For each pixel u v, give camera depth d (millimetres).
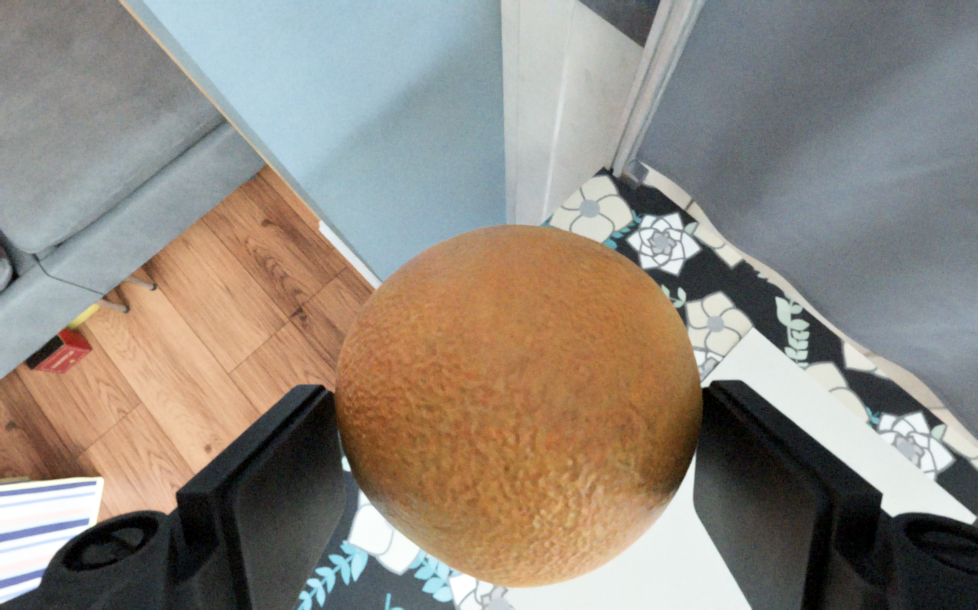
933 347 359
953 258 291
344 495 106
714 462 91
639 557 374
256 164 1235
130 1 452
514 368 70
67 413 1258
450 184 790
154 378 1271
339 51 440
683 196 552
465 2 513
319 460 92
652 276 437
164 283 1343
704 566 370
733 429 83
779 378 405
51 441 1240
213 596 62
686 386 80
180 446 1221
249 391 1250
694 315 426
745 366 409
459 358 71
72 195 980
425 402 72
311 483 89
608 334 74
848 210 328
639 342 75
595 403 70
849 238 345
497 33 592
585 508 71
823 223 351
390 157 615
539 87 615
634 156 447
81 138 993
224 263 1350
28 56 1053
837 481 61
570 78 568
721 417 87
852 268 360
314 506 90
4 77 1047
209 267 1349
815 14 261
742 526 80
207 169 1138
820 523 61
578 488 70
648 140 436
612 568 373
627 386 72
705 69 338
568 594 370
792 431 73
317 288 1317
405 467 74
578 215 457
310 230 1365
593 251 86
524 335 71
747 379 406
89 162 983
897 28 232
